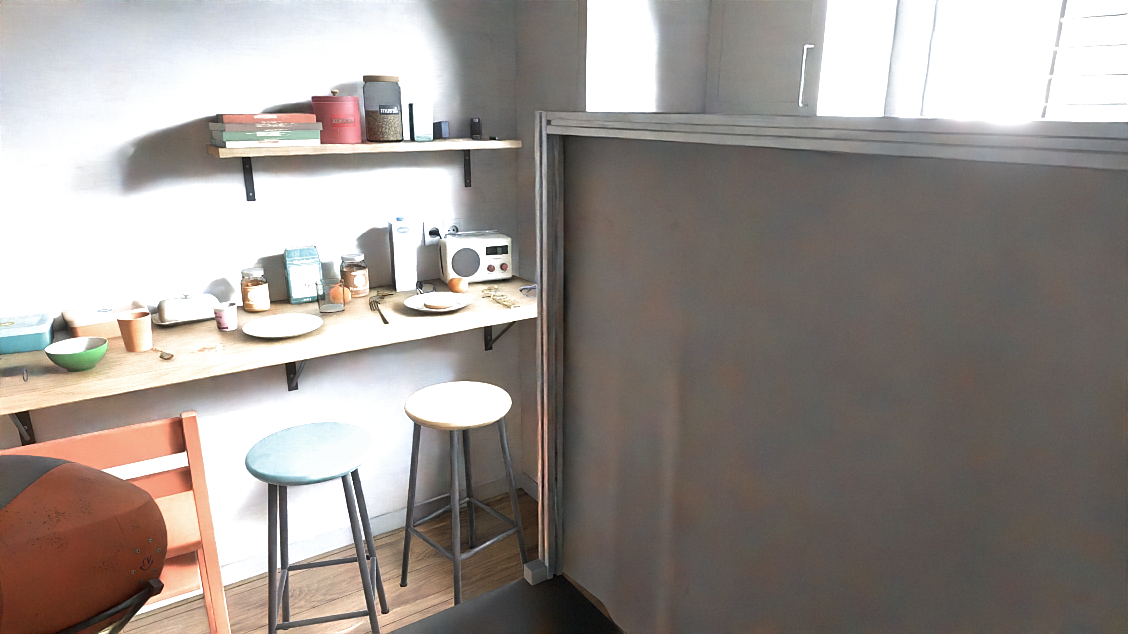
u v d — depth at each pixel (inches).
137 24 71.90
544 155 38.72
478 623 42.50
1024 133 18.93
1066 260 20.09
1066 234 19.98
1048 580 21.86
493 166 98.11
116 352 67.82
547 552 45.82
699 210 31.70
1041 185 20.29
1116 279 19.09
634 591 40.65
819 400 27.95
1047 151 18.55
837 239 26.11
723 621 35.02
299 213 85.16
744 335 30.66
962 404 23.14
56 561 21.67
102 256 74.99
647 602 40.13
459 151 94.76
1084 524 20.62
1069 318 20.27
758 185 28.68
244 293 80.16
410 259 89.64
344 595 89.10
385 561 95.75
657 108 90.83
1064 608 21.46
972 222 21.94
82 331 70.10
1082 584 20.88
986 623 23.79
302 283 84.12
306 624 72.09
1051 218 20.22
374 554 82.45
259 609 86.57
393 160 90.03
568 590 45.42
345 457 70.33
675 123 29.92
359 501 79.25
